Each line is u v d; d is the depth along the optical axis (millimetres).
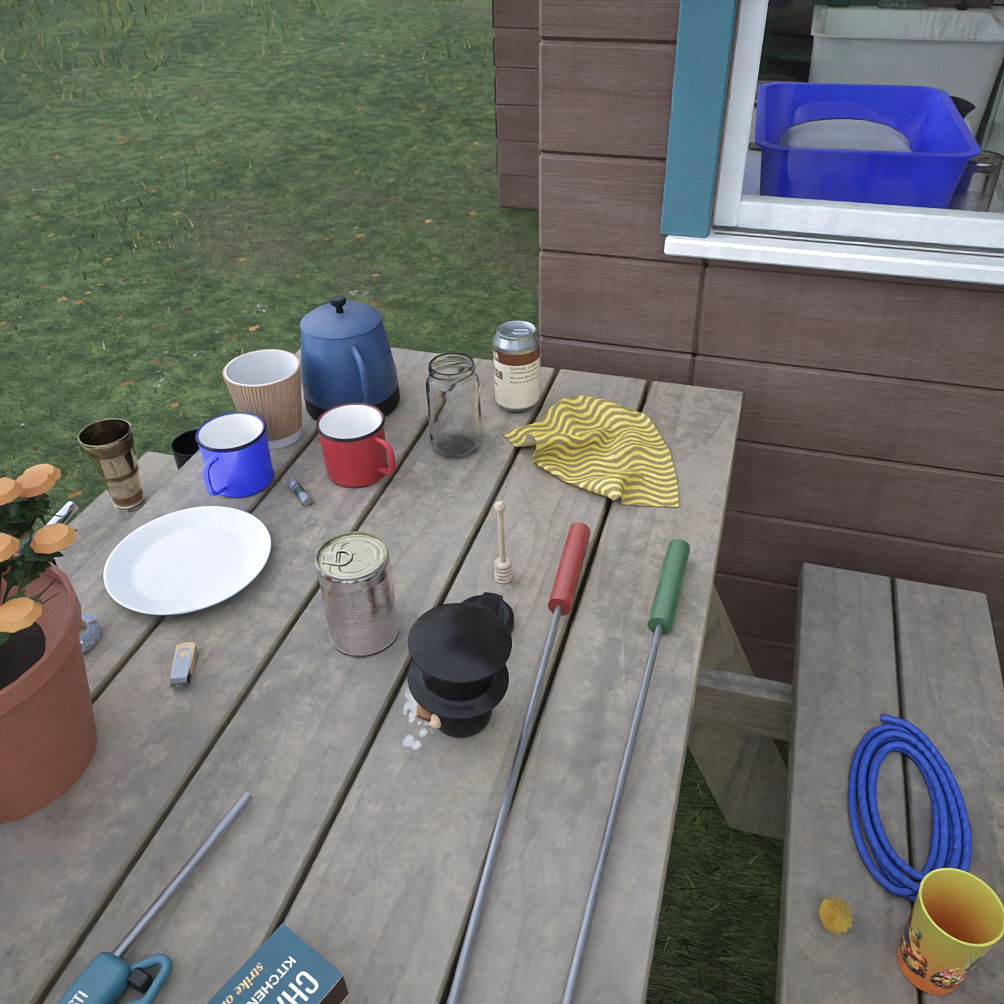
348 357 1213
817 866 1053
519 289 3394
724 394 1318
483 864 738
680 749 821
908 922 929
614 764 810
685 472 1165
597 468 1171
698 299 1355
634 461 1181
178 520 1089
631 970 666
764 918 1446
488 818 770
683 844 1553
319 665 914
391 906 710
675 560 988
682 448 1209
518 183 4021
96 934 698
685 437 1230
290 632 956
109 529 1594
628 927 691
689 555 1035
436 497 1136
